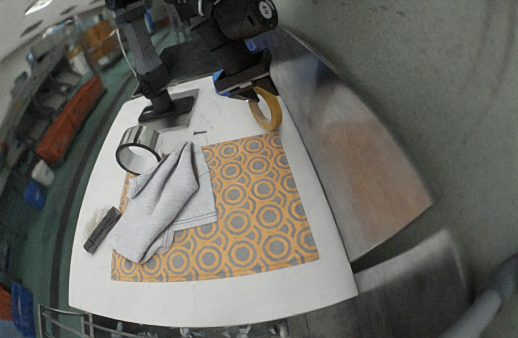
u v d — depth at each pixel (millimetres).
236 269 286
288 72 419
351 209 253
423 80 137
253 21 209
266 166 401
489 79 59
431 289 97
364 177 207
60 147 1842
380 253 274
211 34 242
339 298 240
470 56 70
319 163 357
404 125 188
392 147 148
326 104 270
